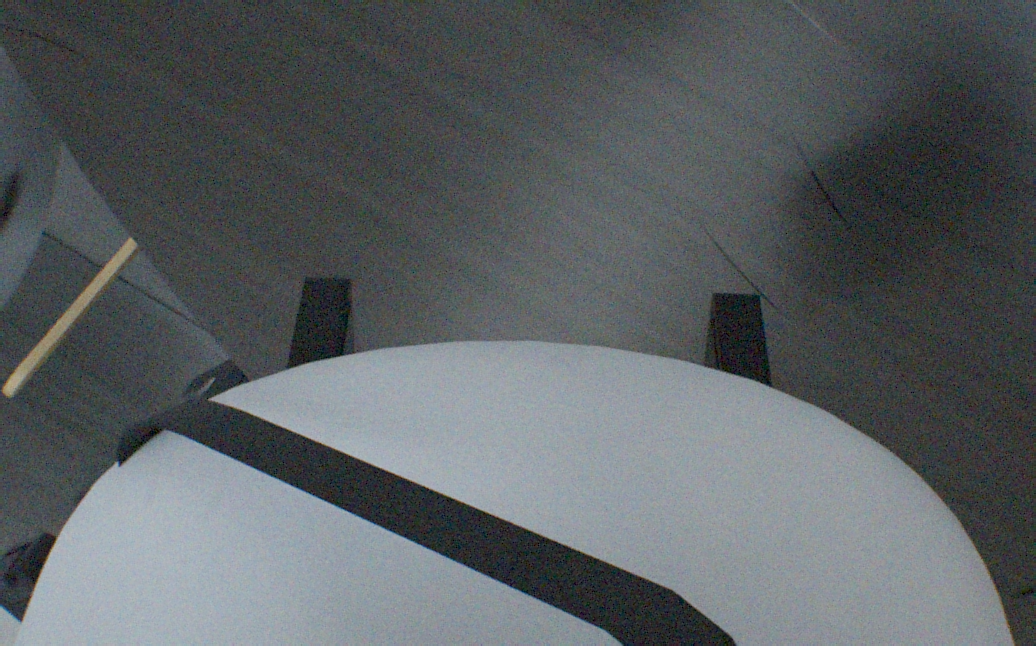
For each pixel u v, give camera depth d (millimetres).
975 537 191
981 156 148
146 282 566
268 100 199
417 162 193
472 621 111
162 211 233
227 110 205
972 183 151
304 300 163
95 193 537
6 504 534
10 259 413
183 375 560
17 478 538
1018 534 186
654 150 170
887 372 177
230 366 435
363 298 222
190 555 122
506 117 178
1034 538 185
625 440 125
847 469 132
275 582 116
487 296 206
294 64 191
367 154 197
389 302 220
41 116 412
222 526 123
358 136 195
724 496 123
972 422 176
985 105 143
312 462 118
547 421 126
